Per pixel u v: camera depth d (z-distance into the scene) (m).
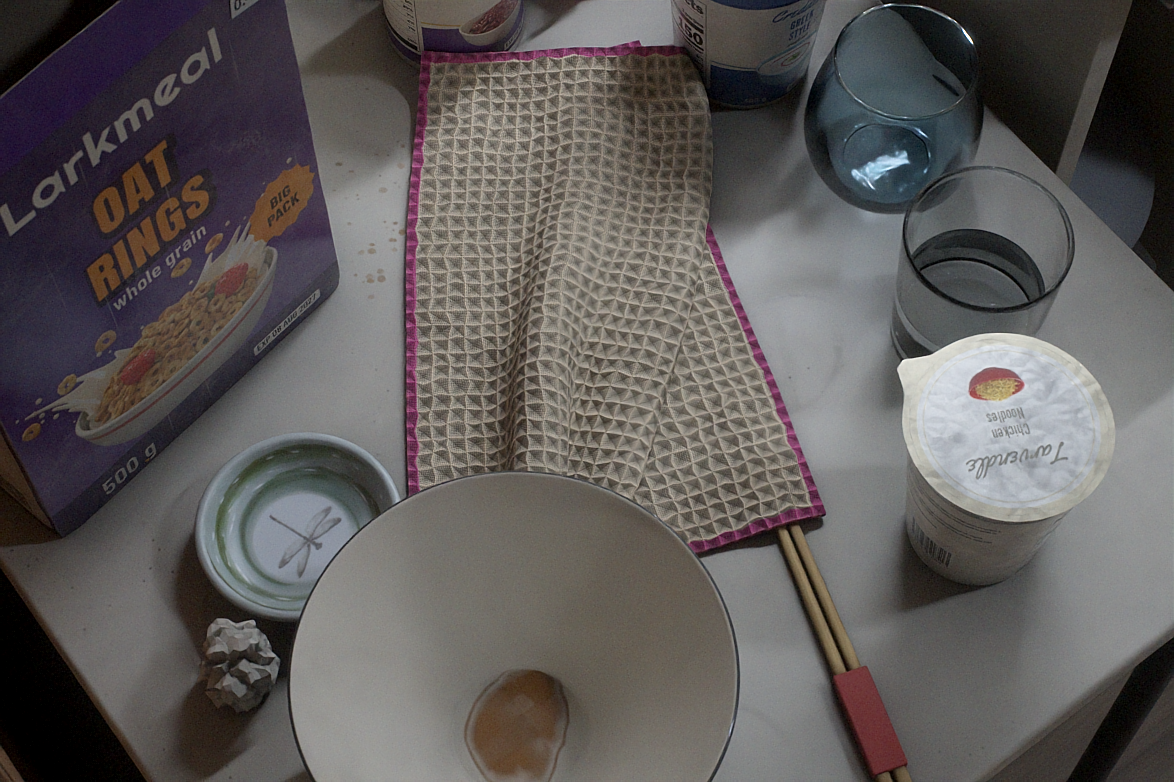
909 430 0.959
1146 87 1.664
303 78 1.170
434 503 0.966
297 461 1.049
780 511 1.047
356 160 1.146
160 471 1.060
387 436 1.071
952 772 0.996
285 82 0.946
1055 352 0.978
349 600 0.954
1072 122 1.160
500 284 1.107
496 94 1.161
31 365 0.923
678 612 0.960
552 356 1.055
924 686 1.015
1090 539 1.051
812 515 1.048
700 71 1.145
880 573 1.041
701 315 1.102
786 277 1.117
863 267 1.120
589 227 1.107
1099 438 0.958
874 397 1.086
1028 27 1.143
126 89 0.855
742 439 1.065
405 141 1.152
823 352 1.097
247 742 0.998
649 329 1.080
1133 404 1.086
